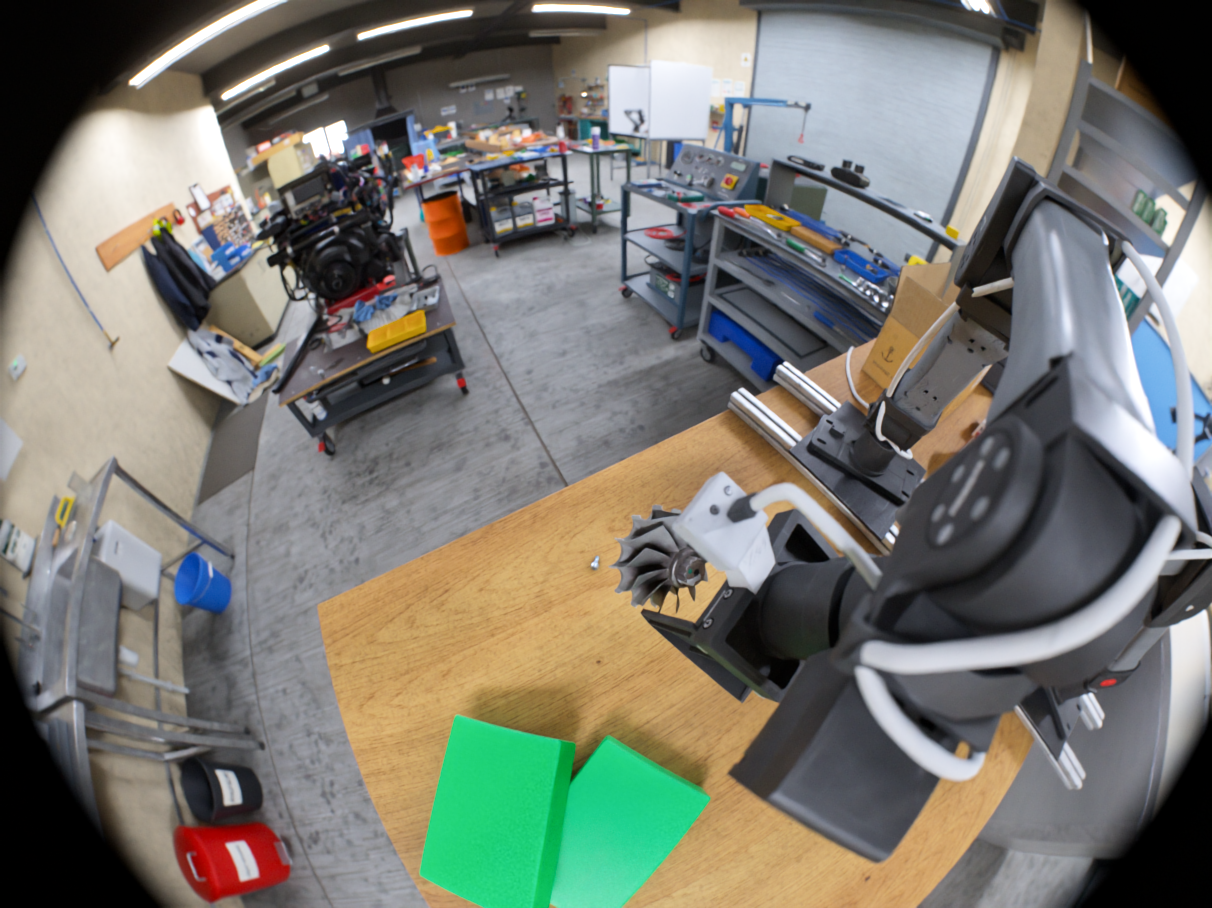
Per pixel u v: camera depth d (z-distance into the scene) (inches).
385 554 53.35
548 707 13.59
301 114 164.83
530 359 80.93
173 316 55.17
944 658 2.22
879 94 82.18
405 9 71.44
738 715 13.22
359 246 60.52
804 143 129.06
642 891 8.34
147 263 38.76
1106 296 2.04
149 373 44.67
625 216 77.83
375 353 56.96
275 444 67.59
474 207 141.50
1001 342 7.01
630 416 70.54
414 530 56.20
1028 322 3.14
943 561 2.56
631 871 8.19
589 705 13.70
